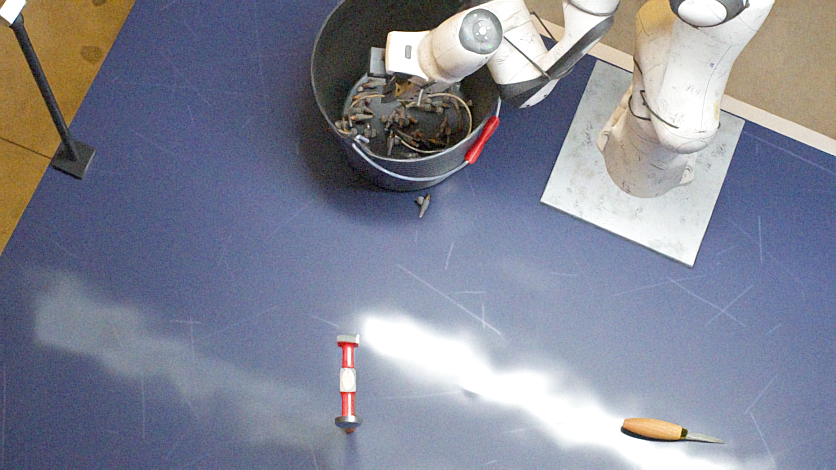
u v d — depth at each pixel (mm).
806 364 2714
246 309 2722
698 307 2745
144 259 2750
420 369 2693
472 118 2849
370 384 2681
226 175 2809
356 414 2602
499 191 2812
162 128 2838
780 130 2872
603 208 2788
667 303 2746
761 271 2772
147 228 2770
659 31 2484
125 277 2737
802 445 2664
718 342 2724
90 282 2732
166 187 2798
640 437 2661
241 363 2688
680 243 2769
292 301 2730
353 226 2781
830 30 3815
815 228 2803
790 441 2666
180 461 2626
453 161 2700
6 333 2696
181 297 2727
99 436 2638
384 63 2517
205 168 2813
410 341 2710
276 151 2828
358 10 2729
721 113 2859
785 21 3821
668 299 2749
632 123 2635
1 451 2625
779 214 2811
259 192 2799
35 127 3671
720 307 2746
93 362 2682
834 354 2722
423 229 2783
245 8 2928
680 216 2787
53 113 2619
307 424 2654
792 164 2845
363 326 2717
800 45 3799
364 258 2761
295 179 2810
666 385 2694
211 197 2794
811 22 3822
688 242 2770
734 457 2653
